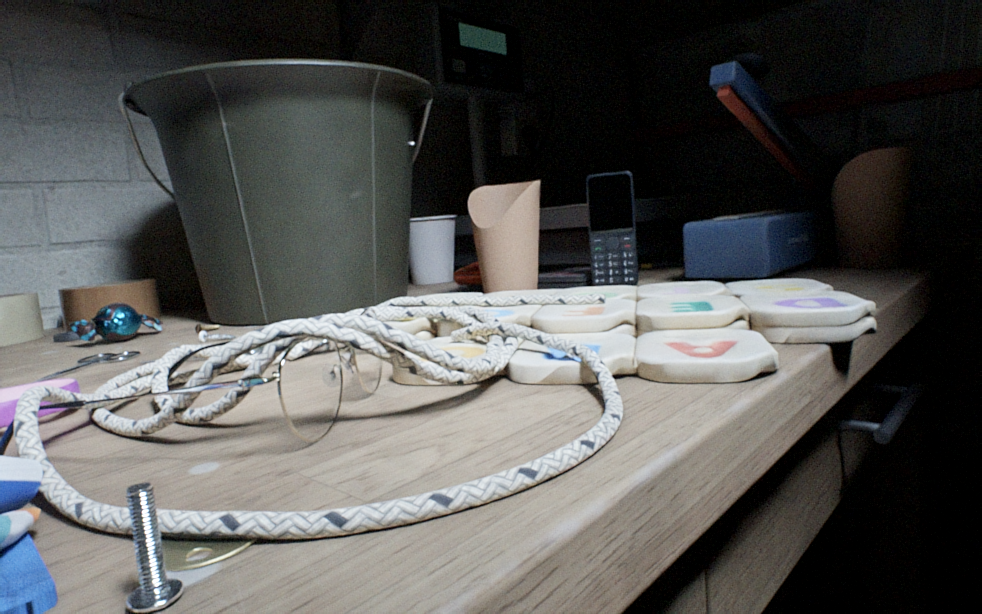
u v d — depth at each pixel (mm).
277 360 410
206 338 536
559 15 1481
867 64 2996
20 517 176
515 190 688
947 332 1586
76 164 767
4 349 597
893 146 2772
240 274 597
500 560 151
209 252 607
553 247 881
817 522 514
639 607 299
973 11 2766
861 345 397
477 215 678
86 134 774
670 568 322
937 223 2751
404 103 646
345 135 587
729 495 244
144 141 823
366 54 1079
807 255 691
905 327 505
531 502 181
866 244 650
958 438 1102
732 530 381
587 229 840
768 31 2499
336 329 247
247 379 223
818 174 820
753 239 607
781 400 286
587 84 1572
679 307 395
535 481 189
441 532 167
